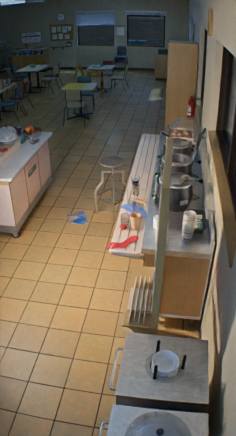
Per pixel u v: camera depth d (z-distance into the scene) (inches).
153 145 197.06
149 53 550.93
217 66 145.48
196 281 120.97
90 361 122.99
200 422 68.80
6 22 554.33
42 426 101.77
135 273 113.10
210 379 93.69
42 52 553.37
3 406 107.04
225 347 79.62
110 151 277.14
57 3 527.52
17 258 170.74
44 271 162.98
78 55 570.23
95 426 102.16
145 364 81.90
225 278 90.86
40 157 201.38
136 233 128.28
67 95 314.37
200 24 238.32
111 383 80.40
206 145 169.65
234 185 114.40
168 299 127.20
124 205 144.03
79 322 138.02
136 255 119.32
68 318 139.72
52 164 258.82
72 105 324.04
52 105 391.93
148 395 75.00
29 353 125.47
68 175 243.45
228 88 142.16
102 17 529.79
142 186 157.33
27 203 188.66
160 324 136.63
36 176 198.10
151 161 178.97
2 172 165.75
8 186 164.14
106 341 130.28
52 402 109.12
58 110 374.29
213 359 93.78
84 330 134.70
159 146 189.23
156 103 393.37
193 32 334.23
